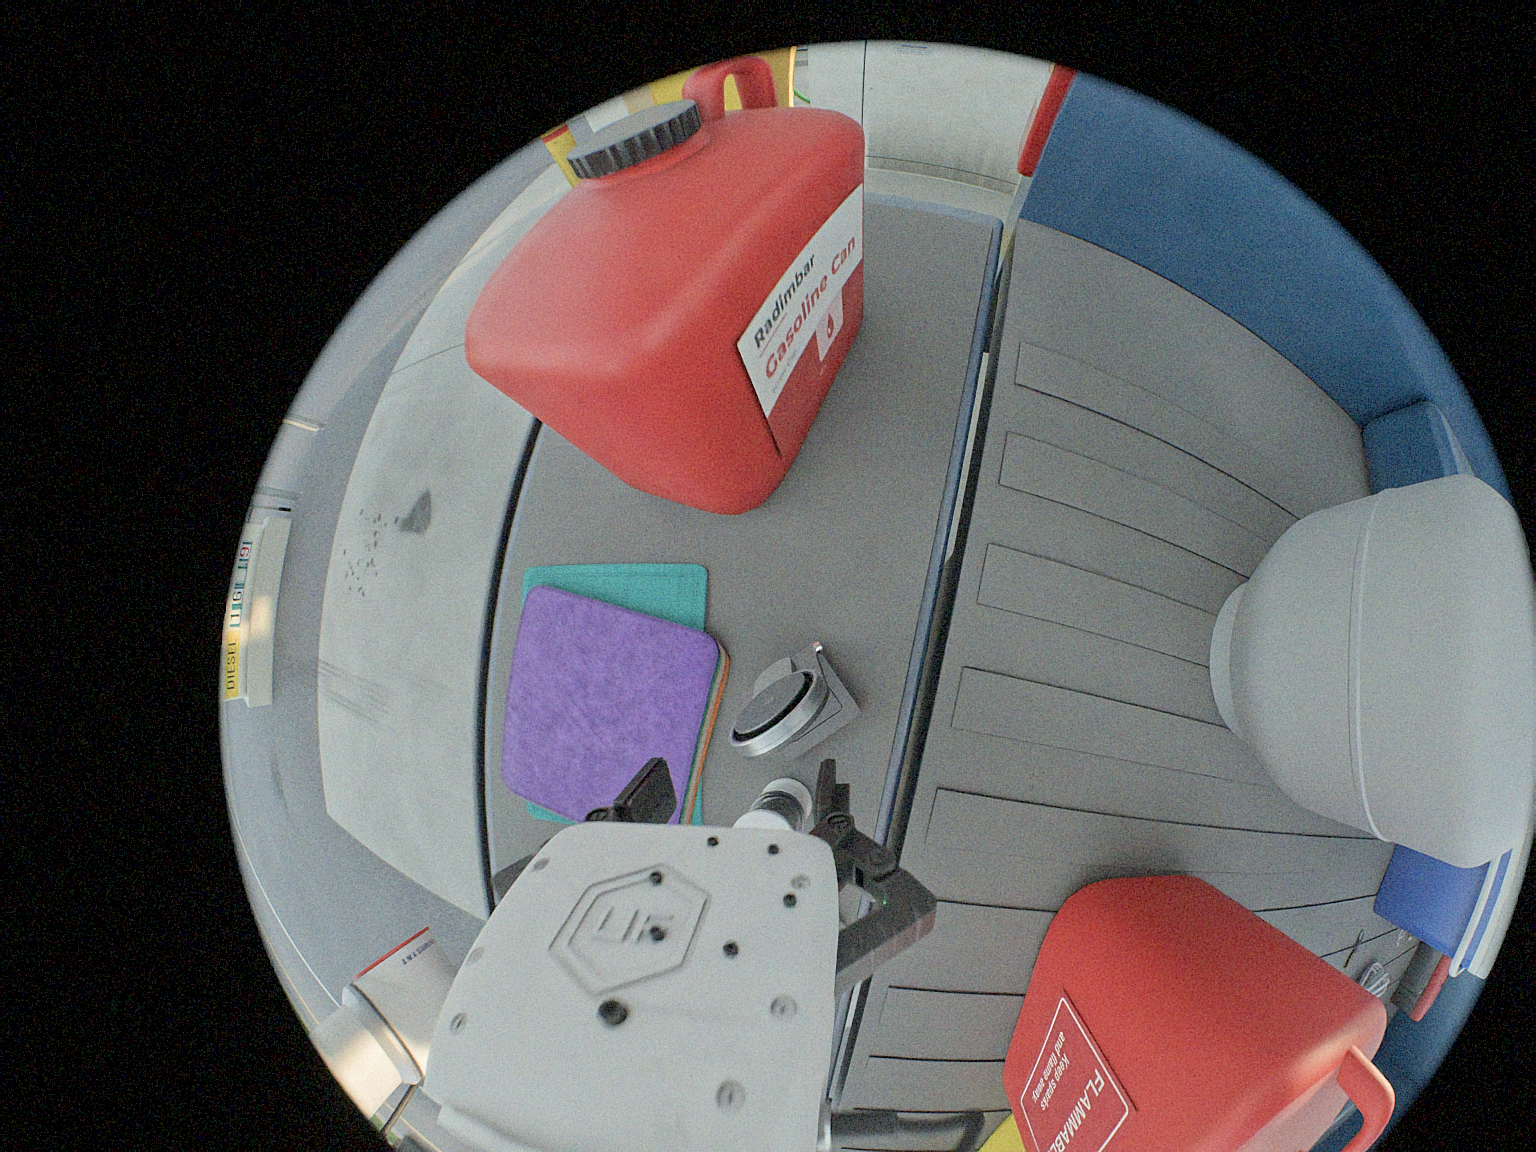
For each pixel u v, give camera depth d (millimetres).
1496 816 69
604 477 324
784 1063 61
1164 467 355
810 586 346
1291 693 236
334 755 1086
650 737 341
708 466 238
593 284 107
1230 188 129
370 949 1194
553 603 323
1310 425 357
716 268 123
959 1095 421
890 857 137
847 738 362
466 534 1070
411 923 1197
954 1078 412
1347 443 363
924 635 361
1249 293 277
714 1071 57
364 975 153
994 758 375
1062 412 344
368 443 935
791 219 133
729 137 87
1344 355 260
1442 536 102
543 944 73
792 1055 63
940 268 317
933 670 403
